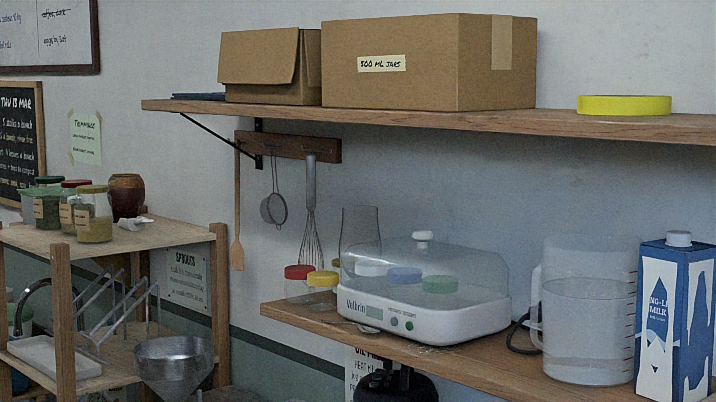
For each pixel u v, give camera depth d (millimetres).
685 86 1263
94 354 2110
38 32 2925
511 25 1363
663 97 1209
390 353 1405
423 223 1682
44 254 1958
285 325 2048
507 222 1529
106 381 2024
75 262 2898
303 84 1553
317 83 1549
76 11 2697
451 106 1309
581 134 1102
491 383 1251
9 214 3305
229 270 2206
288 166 1984
